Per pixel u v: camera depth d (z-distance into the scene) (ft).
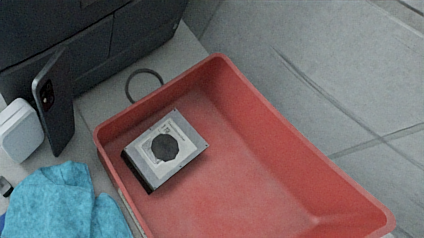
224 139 1.221
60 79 0.801
